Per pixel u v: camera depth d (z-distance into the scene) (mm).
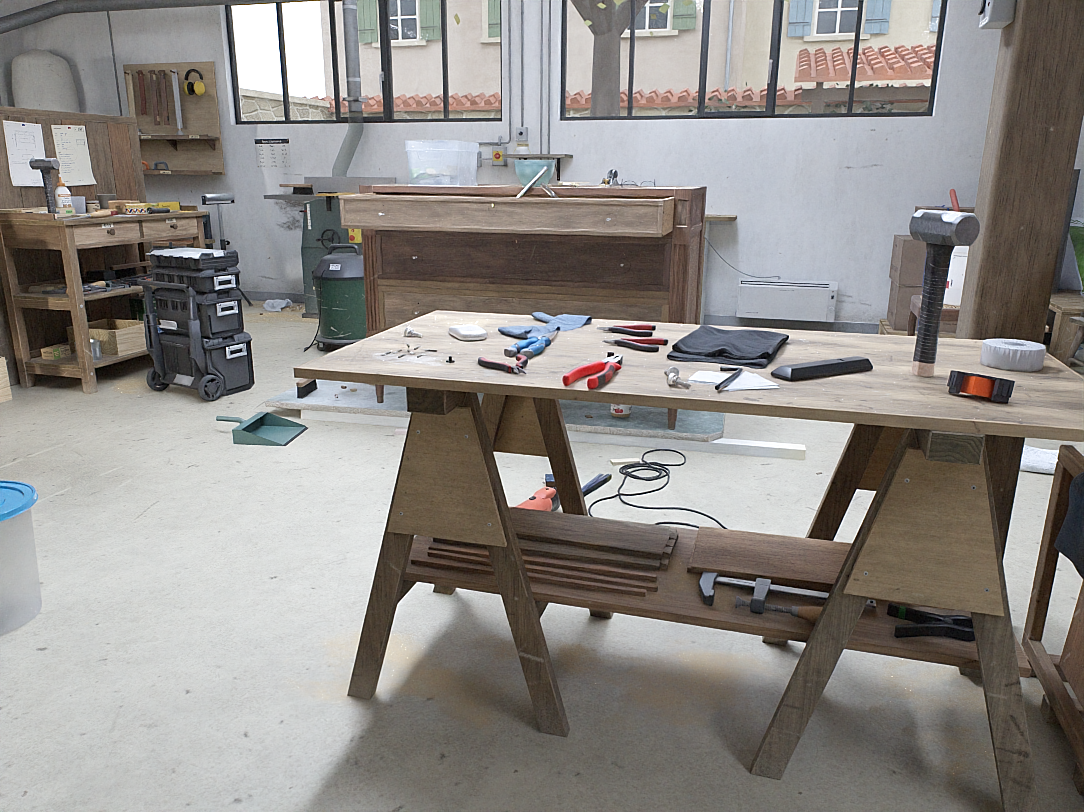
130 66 6325
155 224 4157
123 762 1463
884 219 5144
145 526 2429
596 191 2958
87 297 3782
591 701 1638
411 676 1715
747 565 1582
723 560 1602
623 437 3159
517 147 5549
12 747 1500
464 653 1799
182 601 2009
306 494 2674
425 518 1476
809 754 1492
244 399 3774
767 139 5212
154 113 6313
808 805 1372
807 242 5309
